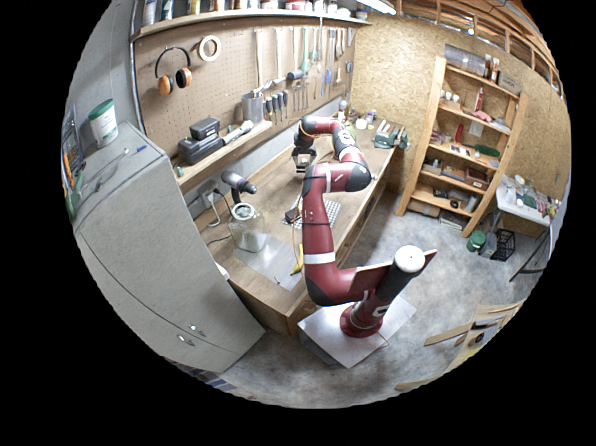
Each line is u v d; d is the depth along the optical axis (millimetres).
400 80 2092
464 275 1610
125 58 467
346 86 2215
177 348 409
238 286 826
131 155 385
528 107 1362
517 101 1290
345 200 1322
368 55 2133
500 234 1799
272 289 824
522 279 1183
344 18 1375
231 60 919
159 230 401
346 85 2207
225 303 705
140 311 299
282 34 1151
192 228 503
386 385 709
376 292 591
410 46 1868
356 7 1911
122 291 256
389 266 526
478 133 1864
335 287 637
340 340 721
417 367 827
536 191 1522
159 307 383
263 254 977
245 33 922
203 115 889
